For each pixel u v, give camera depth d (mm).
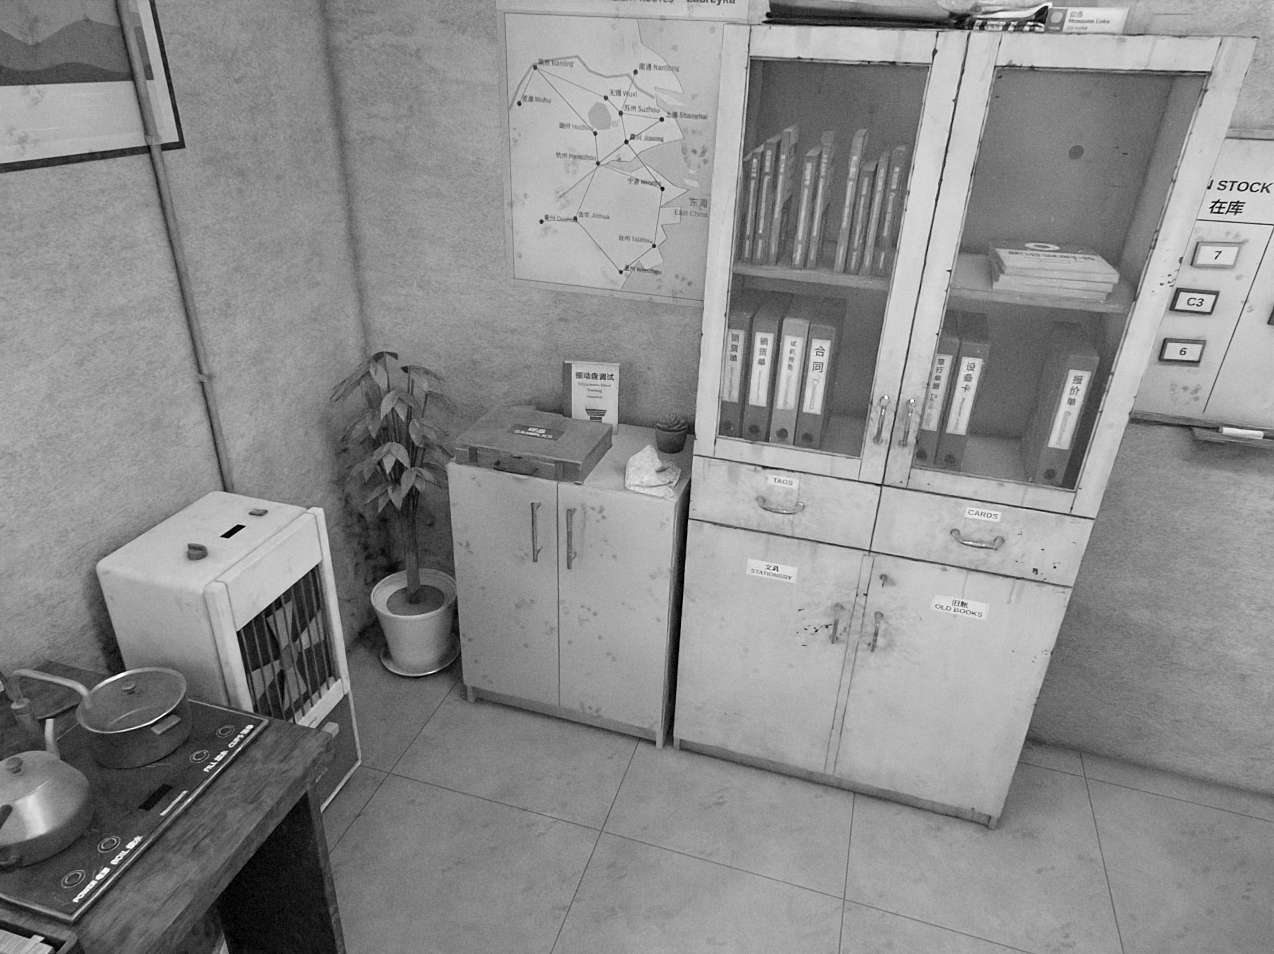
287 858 1652
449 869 2072
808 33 1549
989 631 1965
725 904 2015
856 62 1550
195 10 1812
